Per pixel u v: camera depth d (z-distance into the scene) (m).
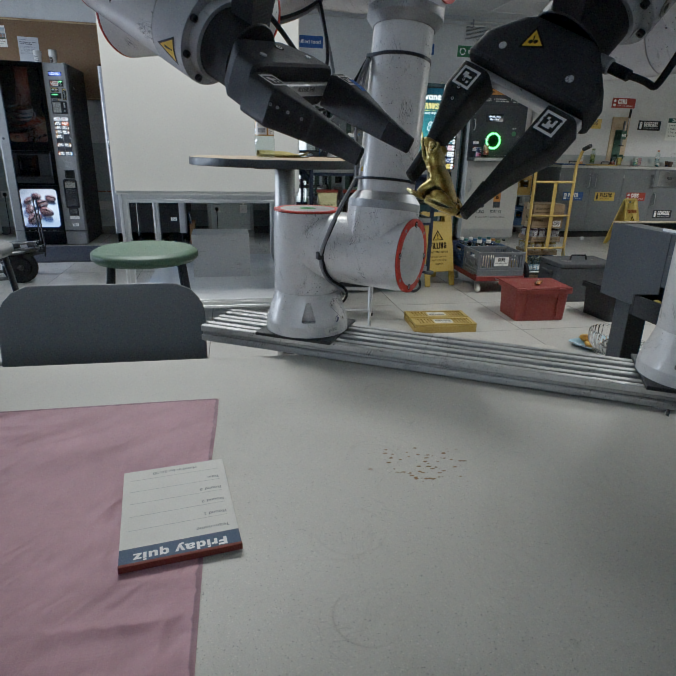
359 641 0.402
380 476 0.606
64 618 0.415
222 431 0.693
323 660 0.387
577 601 0.443
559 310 3.700
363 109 0.446
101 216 6.739
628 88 7.511
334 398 0.792
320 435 0.689
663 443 0.691
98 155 6.508
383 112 0.441
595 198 7.310
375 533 0.516
